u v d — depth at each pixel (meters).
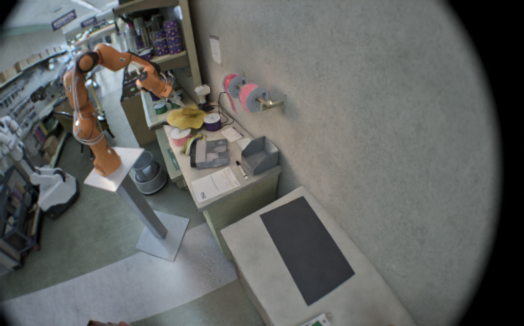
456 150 0.215
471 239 0.185
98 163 0.988
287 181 1.018
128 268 1.511
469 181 0.191
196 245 1.655
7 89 1.577
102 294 1.314
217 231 1.123
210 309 1.265
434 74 0.211
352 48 0.380
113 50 0.725
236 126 1.275
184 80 1.768
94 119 0.848
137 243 1.678
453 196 0.240
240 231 0.755
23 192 1.627
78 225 1.850
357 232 0.626
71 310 1.143
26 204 1.907
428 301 0.311
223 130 1.258
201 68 1.578
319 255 0.642
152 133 2.714
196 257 1.577
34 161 2.364
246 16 0.704
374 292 0.499
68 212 1.994
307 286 0.573
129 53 0.812
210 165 1.039
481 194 0.160
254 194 1.060
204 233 1.732
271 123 0.938
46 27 2.931
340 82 0.473
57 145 2.967
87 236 1.747
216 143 1.117
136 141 2.863
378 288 0.504
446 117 0.220
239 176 0.978
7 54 1.432
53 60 3.458
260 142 1.038
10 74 1.449
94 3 4.005
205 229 1.759
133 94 2.472
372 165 0.479
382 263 0.523
